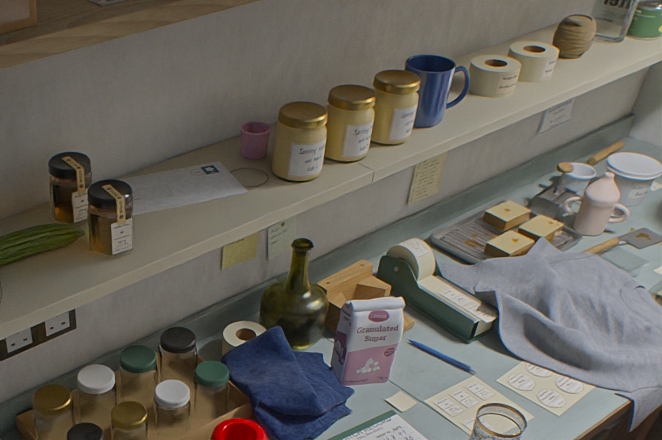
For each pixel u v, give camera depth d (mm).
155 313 1510
